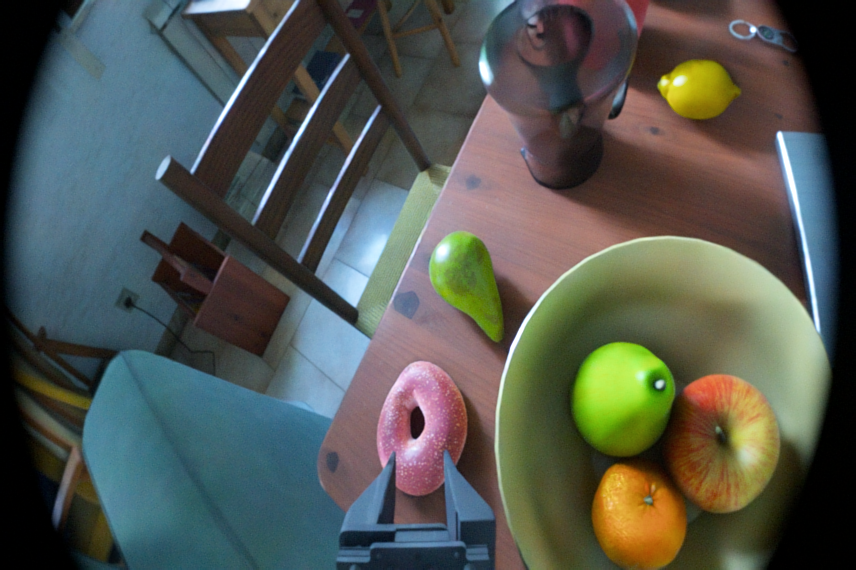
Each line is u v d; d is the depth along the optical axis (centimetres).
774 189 29.6
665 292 27.6
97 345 140.1
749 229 29.5
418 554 18.3
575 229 35.9
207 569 33.3
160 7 118.7
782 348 21.9
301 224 163.2
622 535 21.6
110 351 139.8
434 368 34.7
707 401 21.1
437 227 42.2
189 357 162.6
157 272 138.8
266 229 60.5
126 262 142.7
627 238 33.7
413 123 158.2
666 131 35.6
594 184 36.7
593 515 24.5
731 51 35.5
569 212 36.8
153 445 42.6
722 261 23.7
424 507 32.4
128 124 129.8
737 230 29.9
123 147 130.6
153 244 126.9
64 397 63.0
